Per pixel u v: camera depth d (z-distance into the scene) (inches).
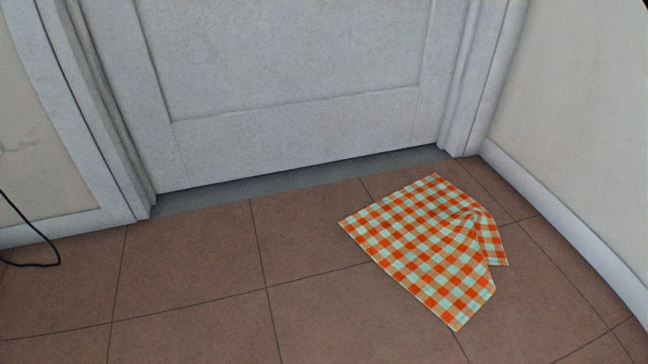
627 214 21.67
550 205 28.73
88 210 28.03
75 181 25.94
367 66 30.65
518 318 22.28
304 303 23.86
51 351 20.70
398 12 27.97
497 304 23.24
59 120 22.18
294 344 21.58
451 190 32.73
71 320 22.63
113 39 22.71
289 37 26.97
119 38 22.80
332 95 31.66
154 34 23.86
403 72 32.11
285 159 34.45
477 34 29.04
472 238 26.81
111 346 21.28
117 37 22.72
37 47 18.69
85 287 24.87
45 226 27.54
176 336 21.99
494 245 27.31
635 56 18.55
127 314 23.19
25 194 25.20
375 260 26.51
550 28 24.93
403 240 28.02
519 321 22.10
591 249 25.08
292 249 27.64
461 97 33.42
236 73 27.72
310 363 20.60
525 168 31.21
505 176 33.85
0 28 17.16
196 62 26.18
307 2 25.50
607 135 22.27
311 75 29.73
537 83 27.68
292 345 21.53
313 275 25.66
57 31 18.73
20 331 21.62
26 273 25.72
